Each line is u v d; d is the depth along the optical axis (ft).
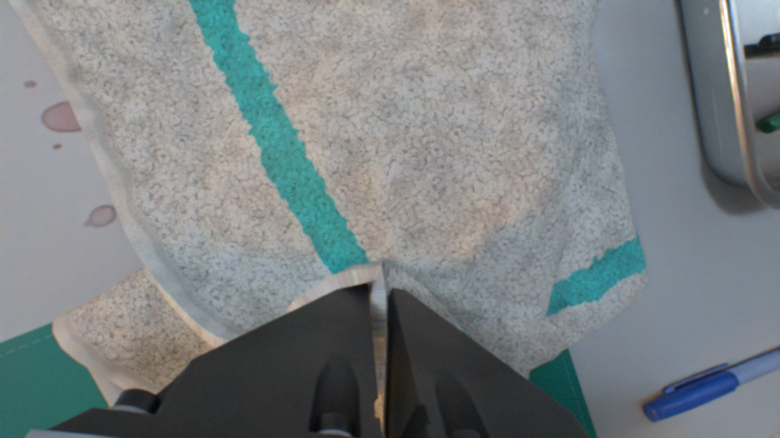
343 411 0.220
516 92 0.437
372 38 0.457
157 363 0.443
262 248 0.435
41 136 0.449
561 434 0.228
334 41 0.460
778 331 0.729
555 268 0.485
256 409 0.191
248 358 0.227
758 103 0.677
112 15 0.443
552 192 0.451
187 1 0.458
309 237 0.440
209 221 0.421
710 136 0.629
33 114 0.446
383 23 0.463
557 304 0.533
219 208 0.421
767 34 0.637
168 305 0.429
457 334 0.320
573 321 0.540
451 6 0.465
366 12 0.470
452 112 0.428
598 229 0.515
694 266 0.674
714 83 0.598
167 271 0.406
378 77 0.430
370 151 0.413
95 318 0.415
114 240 0.473
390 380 0.321
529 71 0.440
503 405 0.242
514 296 0.489
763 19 0.666
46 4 0.428
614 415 0.658
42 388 0.454
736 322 0.704
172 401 0.183
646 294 0.655
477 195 0.444
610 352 0.647
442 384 0.253
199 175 0.428
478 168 0.438
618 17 0.607
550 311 0.536
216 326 0.388
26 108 0.444
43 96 0.447
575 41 0.455
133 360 0.434
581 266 0.519
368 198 0.428
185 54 0.458
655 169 0.642
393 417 0.287
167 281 0.402
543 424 0.233
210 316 0.395
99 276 0.472
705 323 0.688
